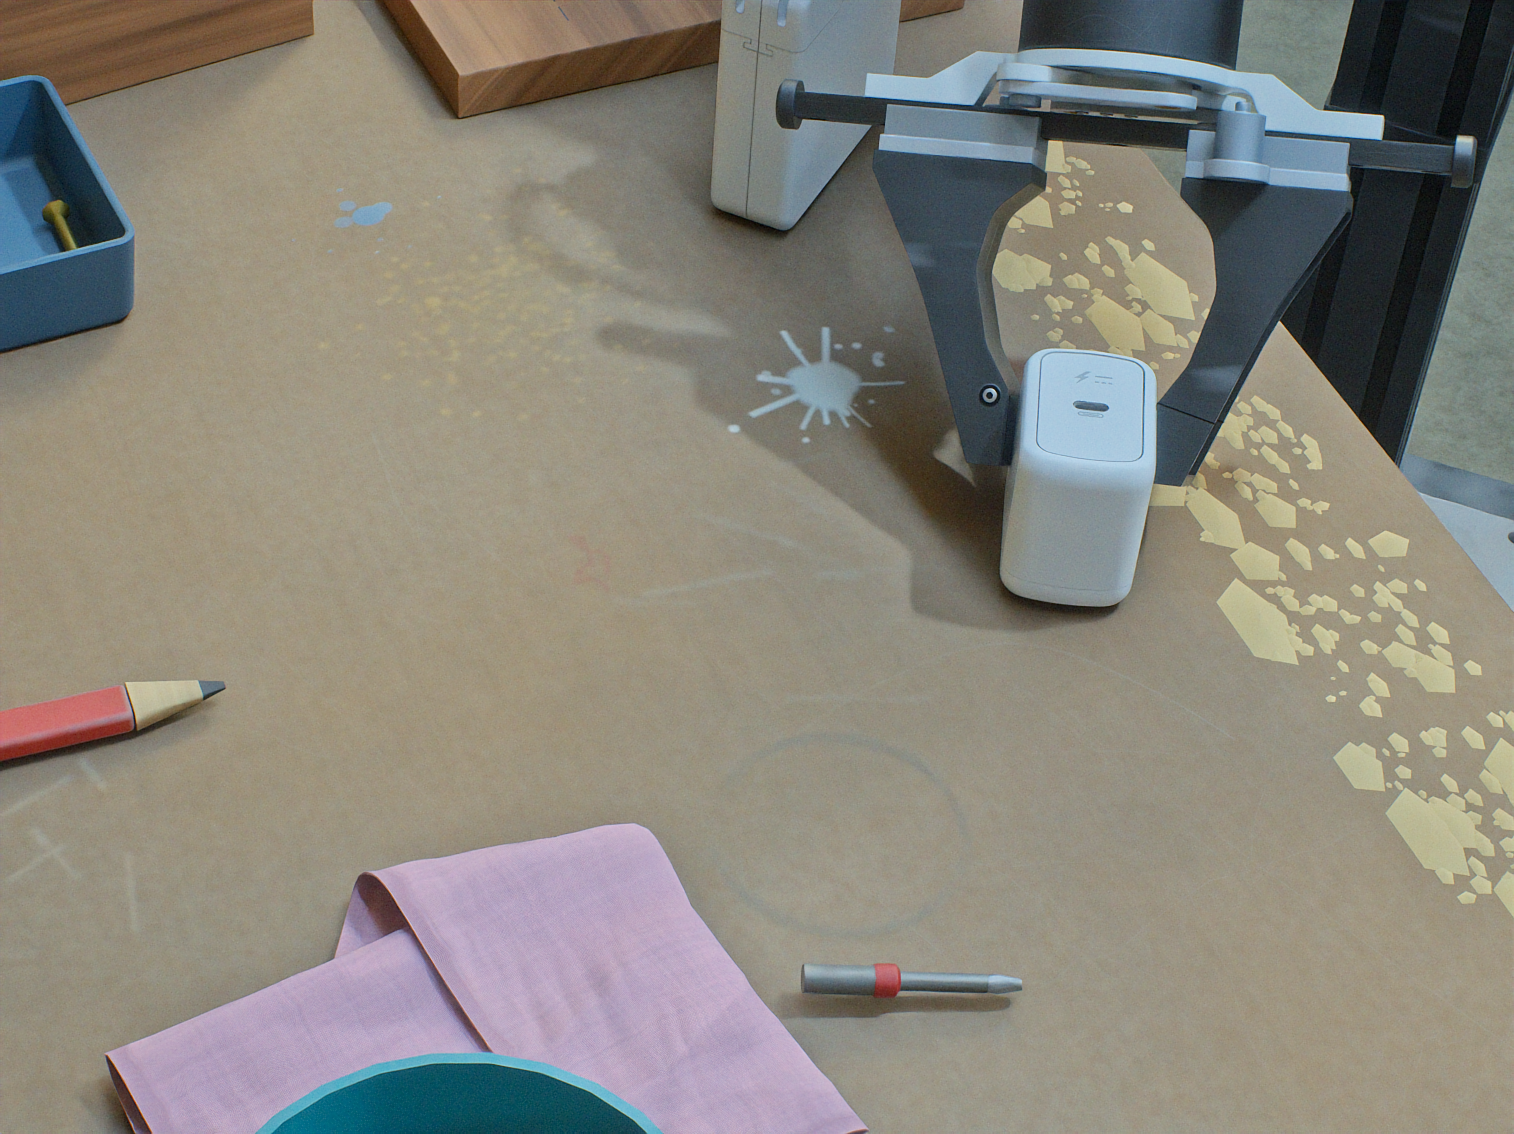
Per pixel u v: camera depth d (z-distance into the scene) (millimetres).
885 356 835
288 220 863
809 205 879
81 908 678
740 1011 657
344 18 938
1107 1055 666
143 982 664
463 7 918
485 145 895
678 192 884
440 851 696
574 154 894
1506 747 740
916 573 773
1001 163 758
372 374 816
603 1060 643
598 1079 639
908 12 954
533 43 907
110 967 666
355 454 793
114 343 819
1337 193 738
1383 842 716
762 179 857
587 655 745
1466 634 770
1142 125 757
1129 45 734
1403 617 772
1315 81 2529
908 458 805
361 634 745
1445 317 2309
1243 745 736
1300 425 825
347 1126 511
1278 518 795
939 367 833
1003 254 870
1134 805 720
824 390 821
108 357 815
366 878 678
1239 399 831
